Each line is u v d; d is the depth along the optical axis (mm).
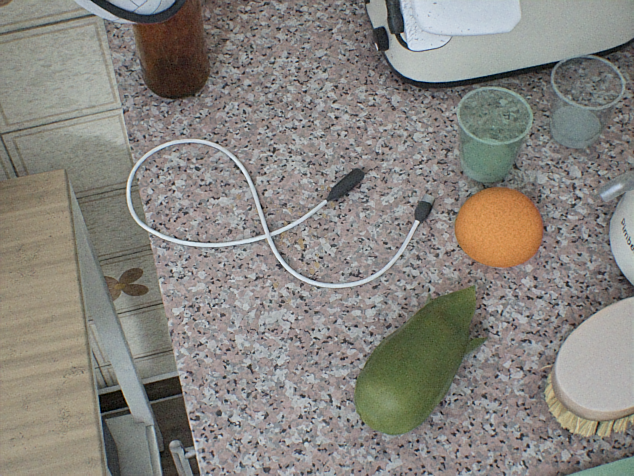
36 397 970
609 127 970
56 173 1120
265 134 975
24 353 996
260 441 802
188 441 1763
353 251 898
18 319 1018
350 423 808
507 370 830
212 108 995
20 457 936
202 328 859
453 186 935
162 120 988
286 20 1059
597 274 879
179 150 966
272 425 809
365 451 795
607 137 963
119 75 1022
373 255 896
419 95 997
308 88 1006
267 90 1006
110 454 1498
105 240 1401
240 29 1054
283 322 861
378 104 992
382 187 936
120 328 1394
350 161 954
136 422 1618
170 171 953
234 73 1020
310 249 901
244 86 1010
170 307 871
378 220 916
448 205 923
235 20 1061
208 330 858
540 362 834
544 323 854
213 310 869
